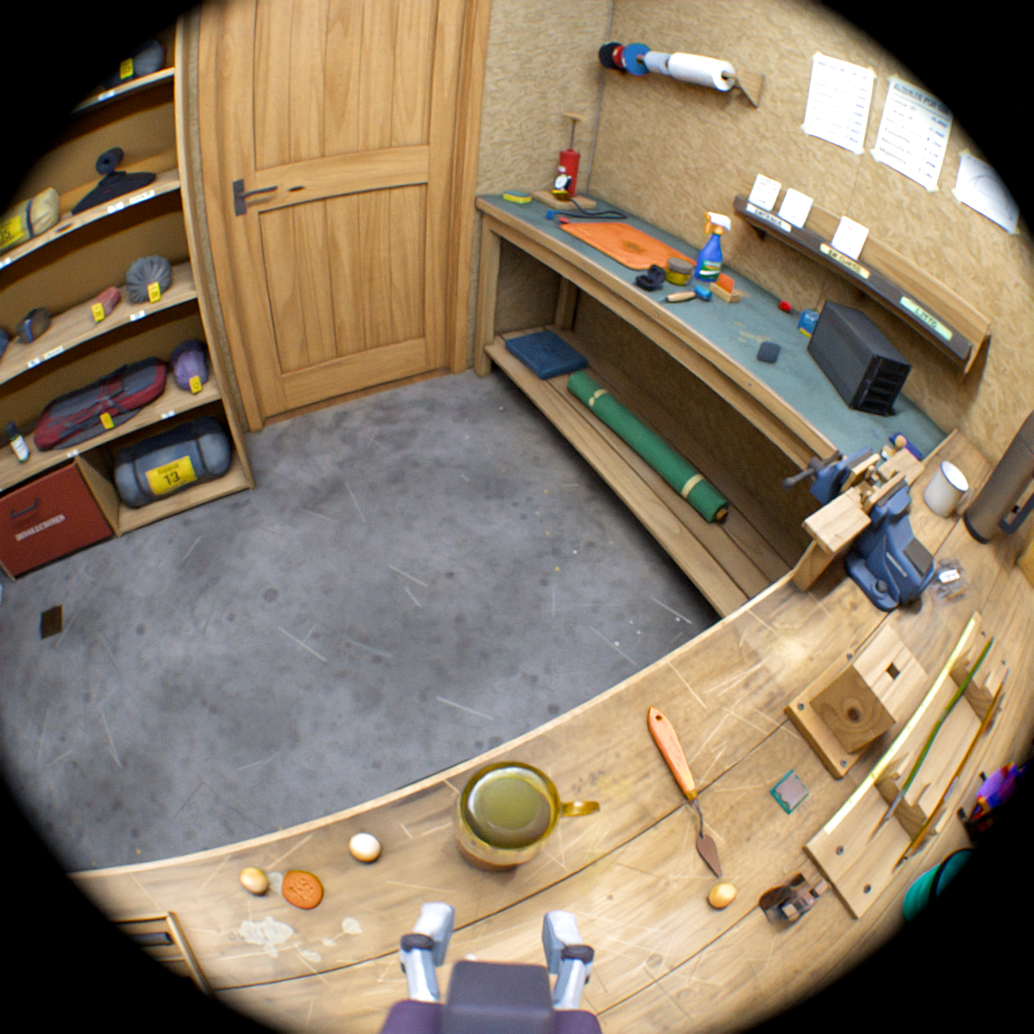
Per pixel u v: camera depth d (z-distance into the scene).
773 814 0.435
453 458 2.076
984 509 0.712
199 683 1.326
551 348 2.299
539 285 2.359
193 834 1.002
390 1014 0.076
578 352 2.386
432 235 1.979
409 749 1.297
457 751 1.308
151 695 1.260
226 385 1.647
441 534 1.816
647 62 1.304
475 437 2.171
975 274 0.825
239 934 0.304
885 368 0.975
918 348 1.086
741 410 1.188
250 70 1.118
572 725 0.509
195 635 1.433
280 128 1.362
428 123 1.623
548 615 1.632
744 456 1.861
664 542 1.651
